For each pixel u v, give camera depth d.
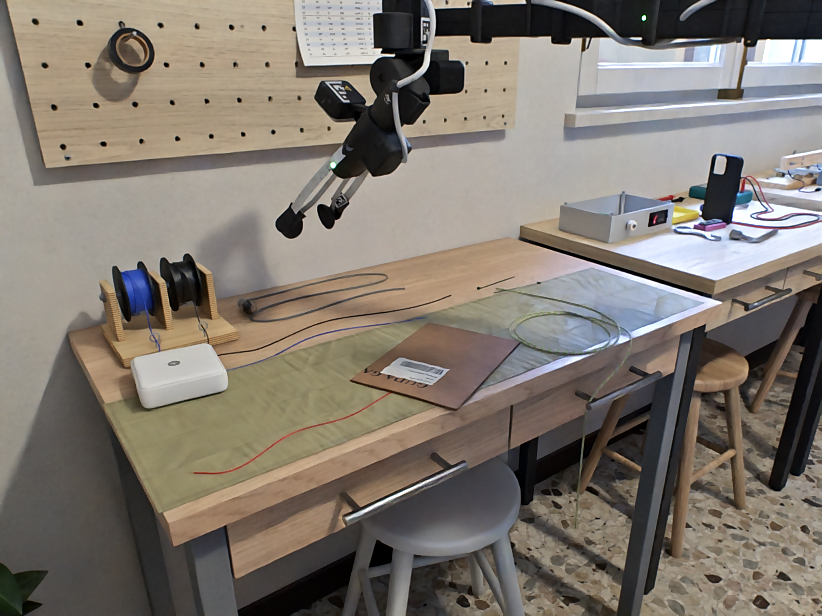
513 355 0.848
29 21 0.765
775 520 1.658
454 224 1.314
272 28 0.940
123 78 0.844
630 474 1.841
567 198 1.501
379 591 1.437
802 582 1.462
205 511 0.563
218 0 0.883
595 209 1.446
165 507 0.561
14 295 0.872
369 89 1.068
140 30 0.838
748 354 2.416
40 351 0.915
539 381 0.801
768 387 2.119
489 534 0.976
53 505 0.999
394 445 0.681
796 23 0.601
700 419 2.121
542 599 1.416
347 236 1.166
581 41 1.364
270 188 1.046
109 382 0.779
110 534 1.073
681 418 1.237
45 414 0.947
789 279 1.336
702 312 1.003
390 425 0.688
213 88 0.917
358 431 0.675
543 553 1.547
